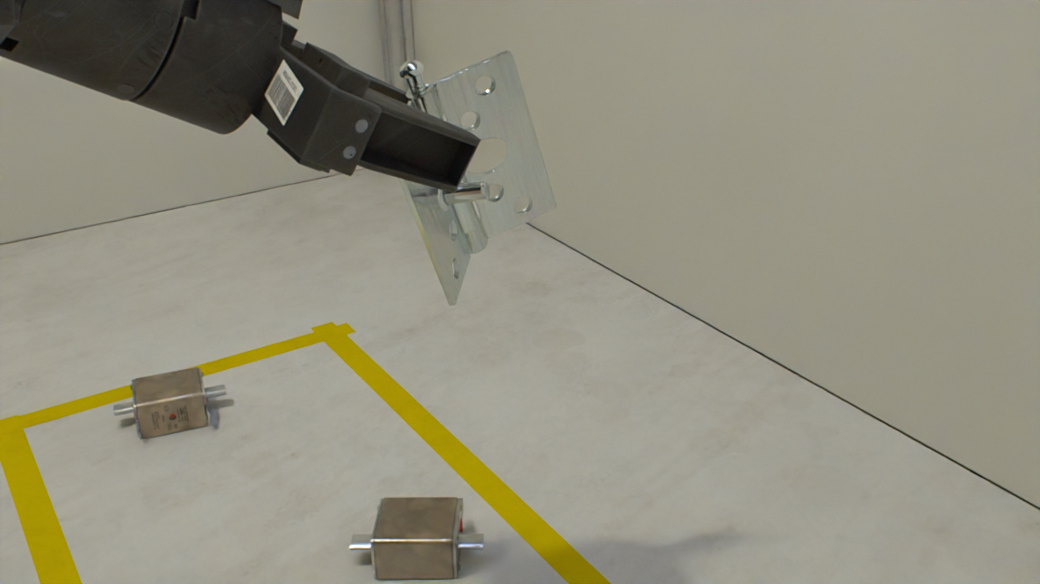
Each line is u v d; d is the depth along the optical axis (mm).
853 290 777
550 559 655
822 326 813
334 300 995
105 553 673
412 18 1269
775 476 727
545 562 652
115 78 365
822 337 816
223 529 690
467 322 947
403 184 448
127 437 792
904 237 725
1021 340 669
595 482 725
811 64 757
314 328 944
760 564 646
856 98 730
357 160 367
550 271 1042
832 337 807
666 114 908
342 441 779
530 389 839
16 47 347
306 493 723
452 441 775
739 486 717
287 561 660
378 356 895
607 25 947
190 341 928
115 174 1177
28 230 1150
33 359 906
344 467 749
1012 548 655
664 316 948
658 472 734
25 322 970
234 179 1252
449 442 774
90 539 686
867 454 748
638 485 721
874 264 754
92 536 688
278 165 1275
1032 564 642
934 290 715
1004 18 624
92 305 999
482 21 1131
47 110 1117
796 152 790
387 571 638
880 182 731
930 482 717
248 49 380
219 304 994
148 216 1205
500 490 720
